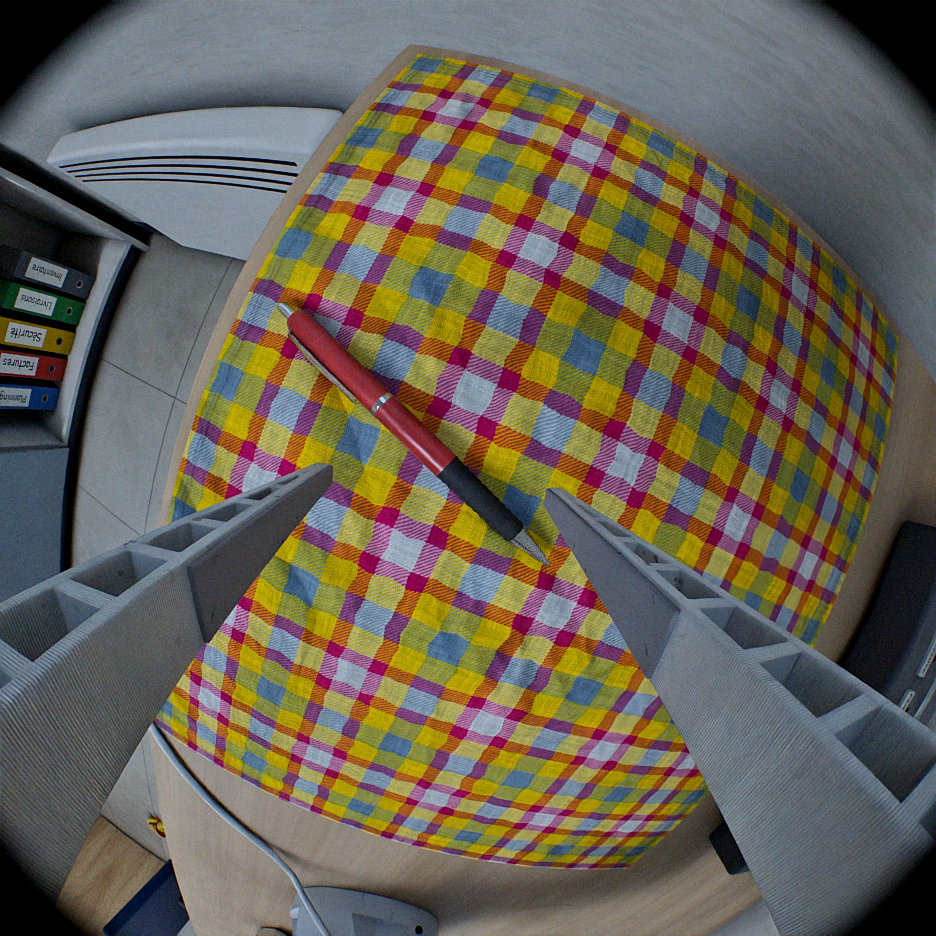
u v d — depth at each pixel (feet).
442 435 0.453
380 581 0.471
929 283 0.352
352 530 0.463
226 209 1.226
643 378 0.445
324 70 0.598
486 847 0.531
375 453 0.454
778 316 0.433
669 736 0.501
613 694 0.490
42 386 2.235
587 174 0.416
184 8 0.261
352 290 0.435
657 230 0.423
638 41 0.331
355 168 0.415
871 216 0.362
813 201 0.453
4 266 1.348
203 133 0.685
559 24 0.355
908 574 0.393
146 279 2.704
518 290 0.435
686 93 0.402
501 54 0.477
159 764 0.529
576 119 0.402
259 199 1.077
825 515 0.464
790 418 0.448
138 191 1.083
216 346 0.444
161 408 2.842
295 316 0.406
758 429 0.451
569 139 0.408
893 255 0.391
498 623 0.476
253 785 0.519
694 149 0.407
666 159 0.409
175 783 0.535
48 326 2.049
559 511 0.310
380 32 0.454
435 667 0.484
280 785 0.515
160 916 0.812
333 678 0.487
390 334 0.441
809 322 0.432
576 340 0.442
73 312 2.285
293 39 0.468
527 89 0.397
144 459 2.890
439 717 0.493
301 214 0.422
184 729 0.508
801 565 0.472
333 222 0.425
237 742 0.507
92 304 2.408
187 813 0.549
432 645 0.480
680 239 0.423
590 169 0.415
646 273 0.431
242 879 0.584
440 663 0.483
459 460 0.435
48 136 0.653
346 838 0.536
